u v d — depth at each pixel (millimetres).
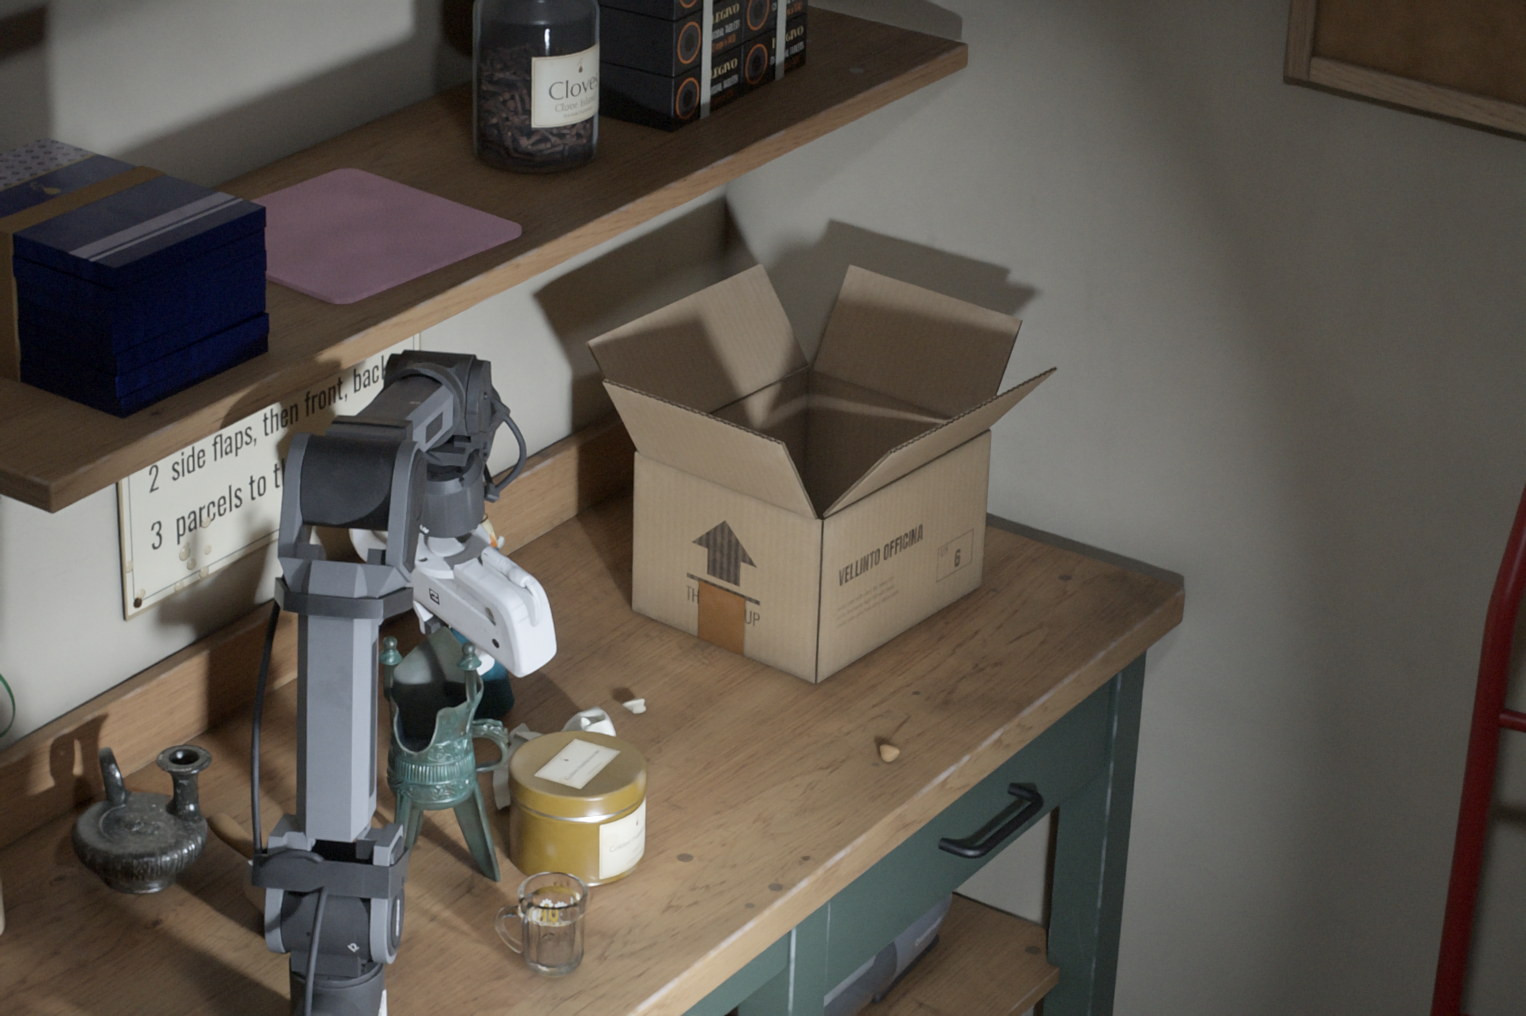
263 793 2701
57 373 2279
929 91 3084
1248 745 3137
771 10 2854
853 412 3076
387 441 2280
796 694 2870
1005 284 3111
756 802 2714
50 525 2591
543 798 2567
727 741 2798
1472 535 2930
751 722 2826
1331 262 2915
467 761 2543
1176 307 3018
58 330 2263
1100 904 3163
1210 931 3235
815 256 3220
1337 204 2893
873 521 2879
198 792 2582
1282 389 2986
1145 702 3185
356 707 2264
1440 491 2933
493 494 2627
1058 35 2988
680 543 2927
